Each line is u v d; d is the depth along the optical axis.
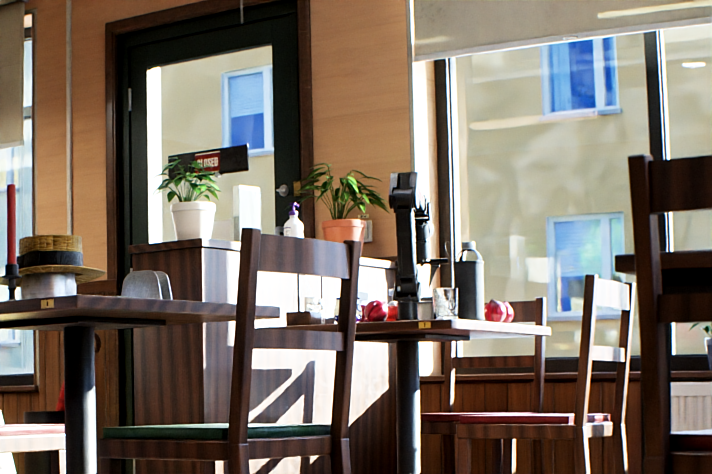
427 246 4.704
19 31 6.971
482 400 5.559
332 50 5.903
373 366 5.604
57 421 6.715
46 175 6.938
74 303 3.124
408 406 4.747
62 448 3.919
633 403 5.173
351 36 5.842
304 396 5.252
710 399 4.872
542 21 5.269
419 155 5.703
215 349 4.854
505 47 5.364
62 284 3.637
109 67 6.638
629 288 4.474
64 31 6.831
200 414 4.824
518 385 5.461
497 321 4.764
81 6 6.757
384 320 4.594
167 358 4.900
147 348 4.953
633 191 2.083
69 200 6.829
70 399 3.590
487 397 5.545
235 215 5.134
